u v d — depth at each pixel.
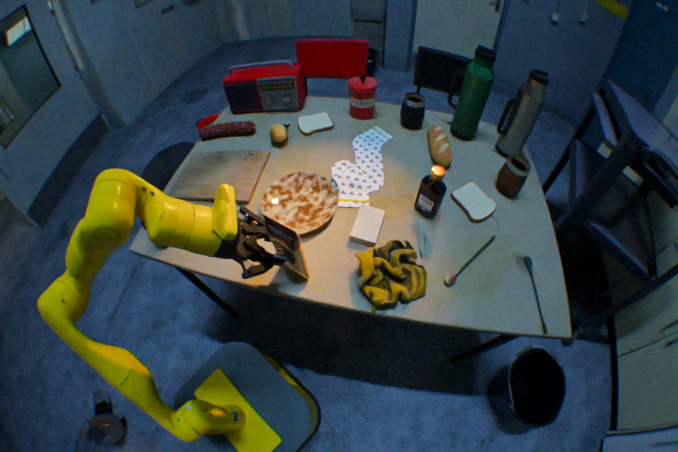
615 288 1.068
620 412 0.724
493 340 0.766
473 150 0.787
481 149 0.791
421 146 0.792
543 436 0.868
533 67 2.030
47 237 1.602
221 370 0.854
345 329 1.235
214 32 3.345
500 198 0.680
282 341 1.208
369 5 2.145
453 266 0.576
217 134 0.836
